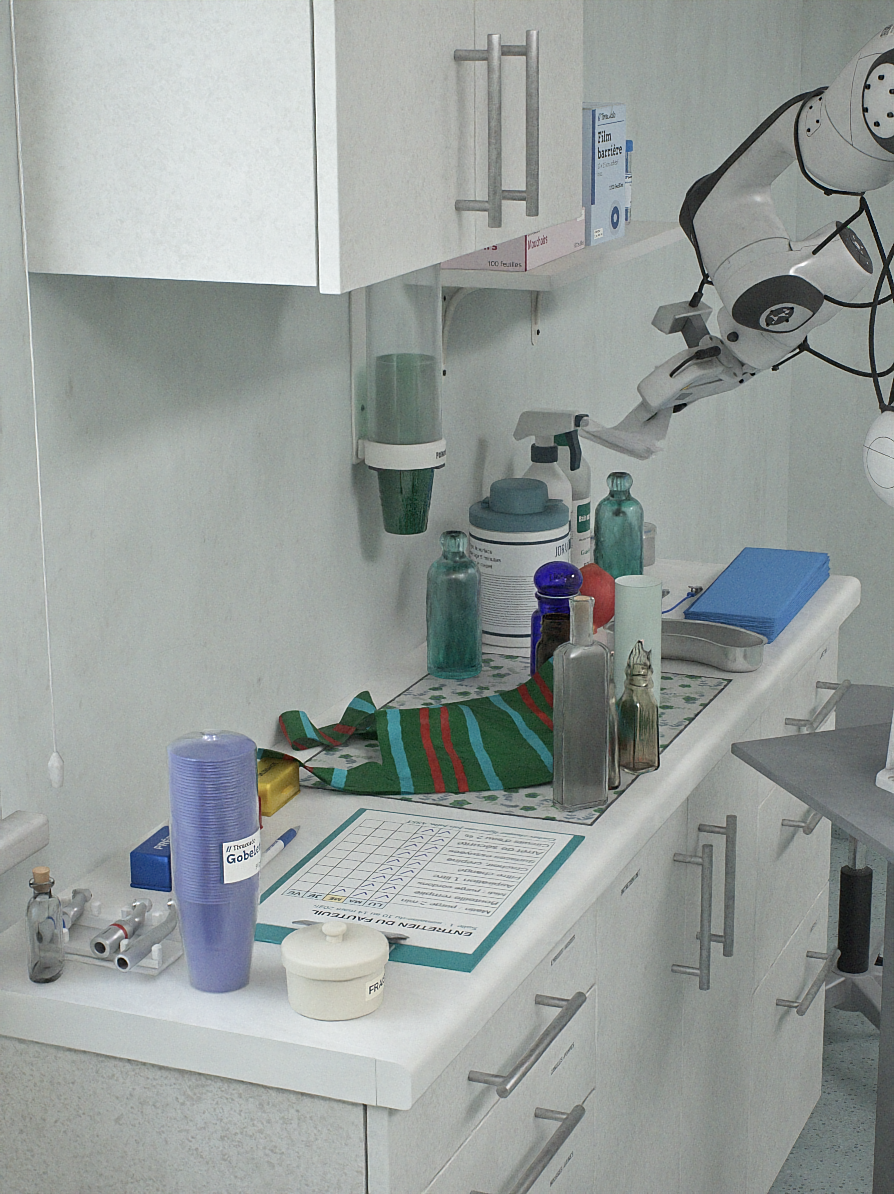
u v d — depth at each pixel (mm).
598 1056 2312
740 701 2628
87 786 2135
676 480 3788
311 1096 1833
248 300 2340
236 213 1869
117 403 2121
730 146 3898
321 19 1801
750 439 4194
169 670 2259
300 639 2527
